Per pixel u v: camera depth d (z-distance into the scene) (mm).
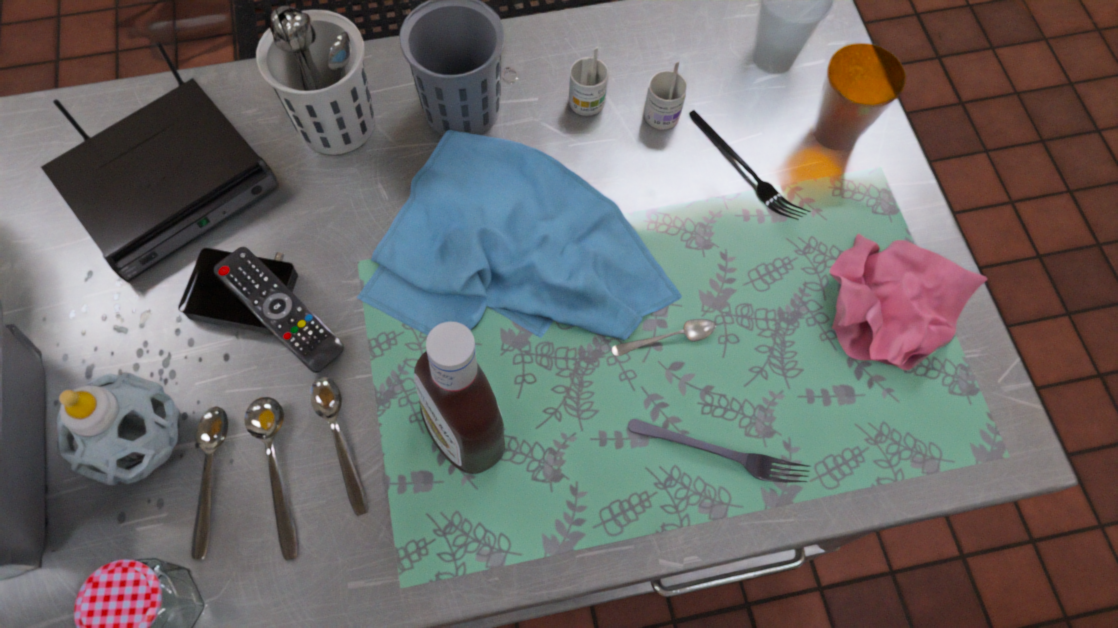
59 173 978
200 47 2249
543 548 849
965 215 2053
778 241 994
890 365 932
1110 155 2126
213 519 860
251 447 890
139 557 844
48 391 914
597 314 934
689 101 1078
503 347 937
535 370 926
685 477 879
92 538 851
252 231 997
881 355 914
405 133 1055
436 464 883
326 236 995
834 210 1012
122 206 961
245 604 827
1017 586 1701
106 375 842
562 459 886
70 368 925
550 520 860
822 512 867
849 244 993
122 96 1075
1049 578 1709
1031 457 892
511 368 927
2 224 998
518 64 1101
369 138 1052
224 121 1010
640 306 955
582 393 916
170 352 934
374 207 1011
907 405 913
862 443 895
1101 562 1721
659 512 864
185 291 936
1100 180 2096
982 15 2312
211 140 998
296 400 912
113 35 2263
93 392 786
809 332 947
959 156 2125
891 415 908
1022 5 2327
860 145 1052
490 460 831
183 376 922
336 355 915
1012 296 1964
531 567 842
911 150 1050
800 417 907
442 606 827
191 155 990
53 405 908
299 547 849
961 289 937
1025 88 2211
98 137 999
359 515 859
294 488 873
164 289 965
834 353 937
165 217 955
